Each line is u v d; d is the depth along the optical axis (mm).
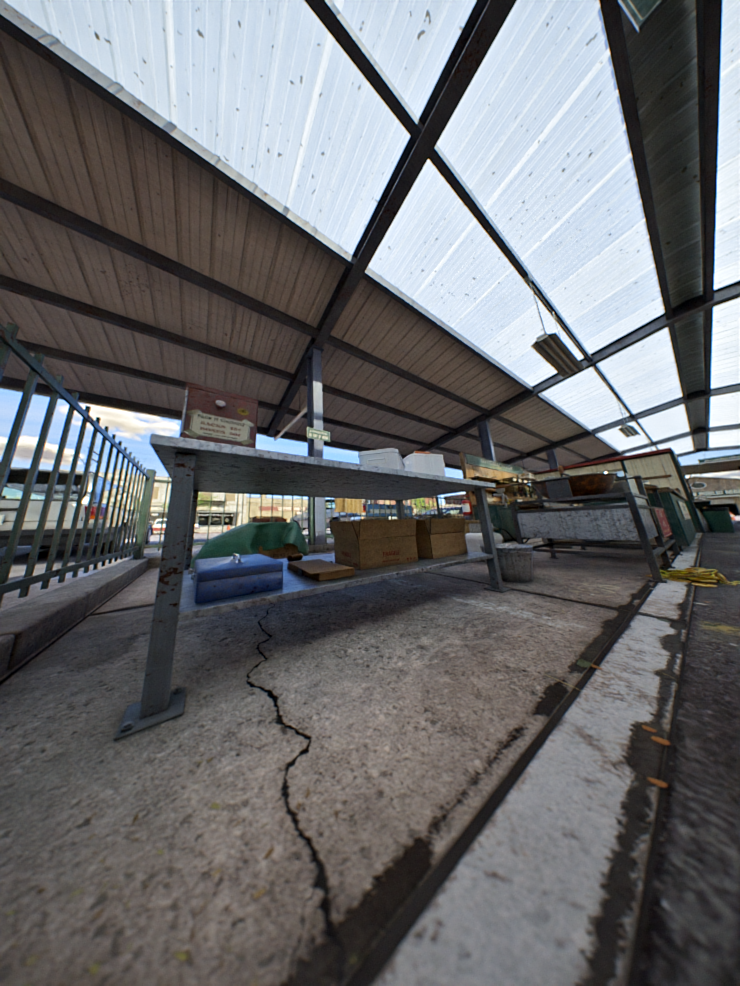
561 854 237
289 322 3418
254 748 360
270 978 176
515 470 5332
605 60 1831
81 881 228
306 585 666
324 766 330
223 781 314
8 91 1692
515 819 266
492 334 4168
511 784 304
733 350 5063
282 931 197
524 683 486
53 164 2003
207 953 187
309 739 372
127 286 2892
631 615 813
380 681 505
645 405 7337
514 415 7031
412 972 177
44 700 476
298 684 502
